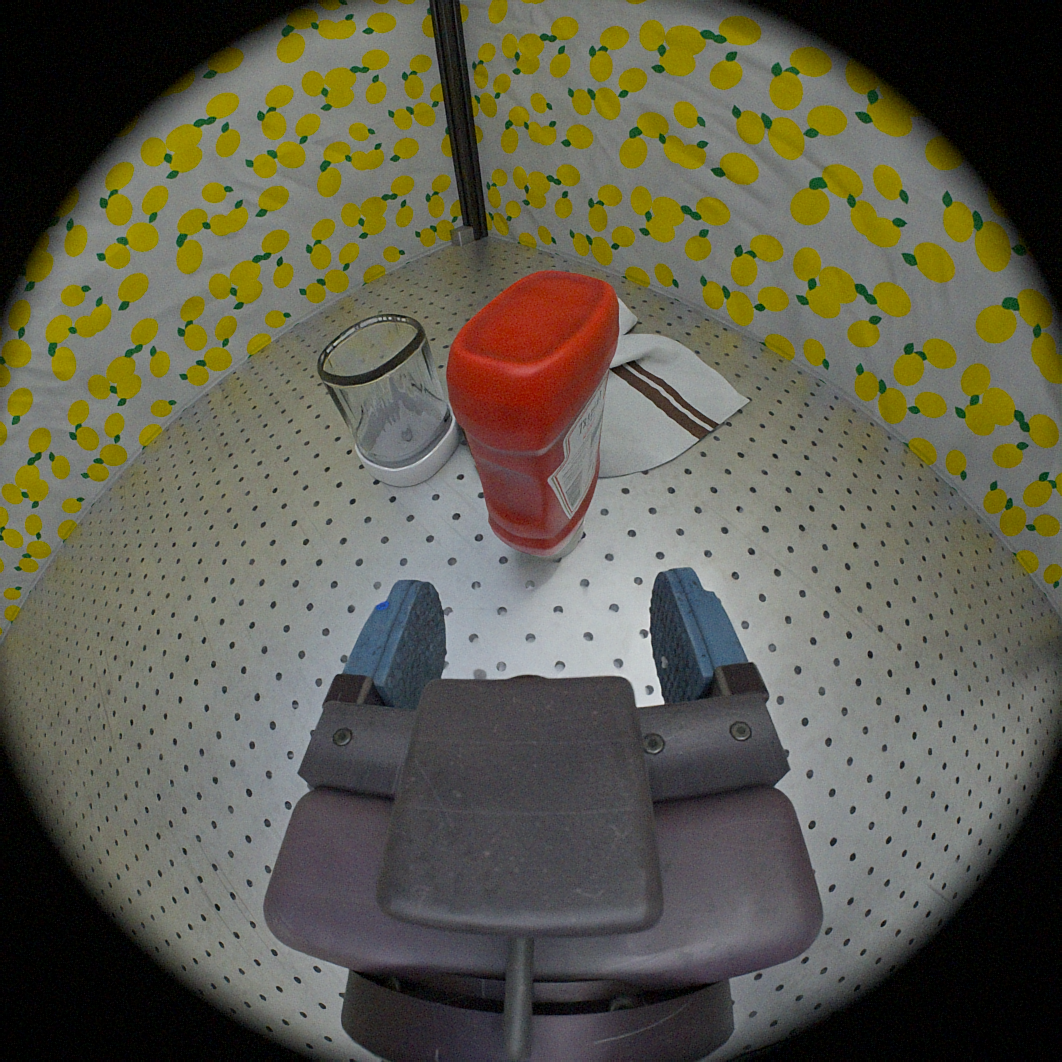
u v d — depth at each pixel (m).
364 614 0.249
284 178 0.295
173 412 0.381
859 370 0.298
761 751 0.058
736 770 0.056
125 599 0.260
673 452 0.298
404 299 0.451
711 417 0.315
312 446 0.328
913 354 0.237
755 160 0.223
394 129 0.334
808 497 0.274
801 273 0.280
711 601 0.103
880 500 0.269
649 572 0.253
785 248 0.273
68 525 0.305
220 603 0.256
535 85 0.280
